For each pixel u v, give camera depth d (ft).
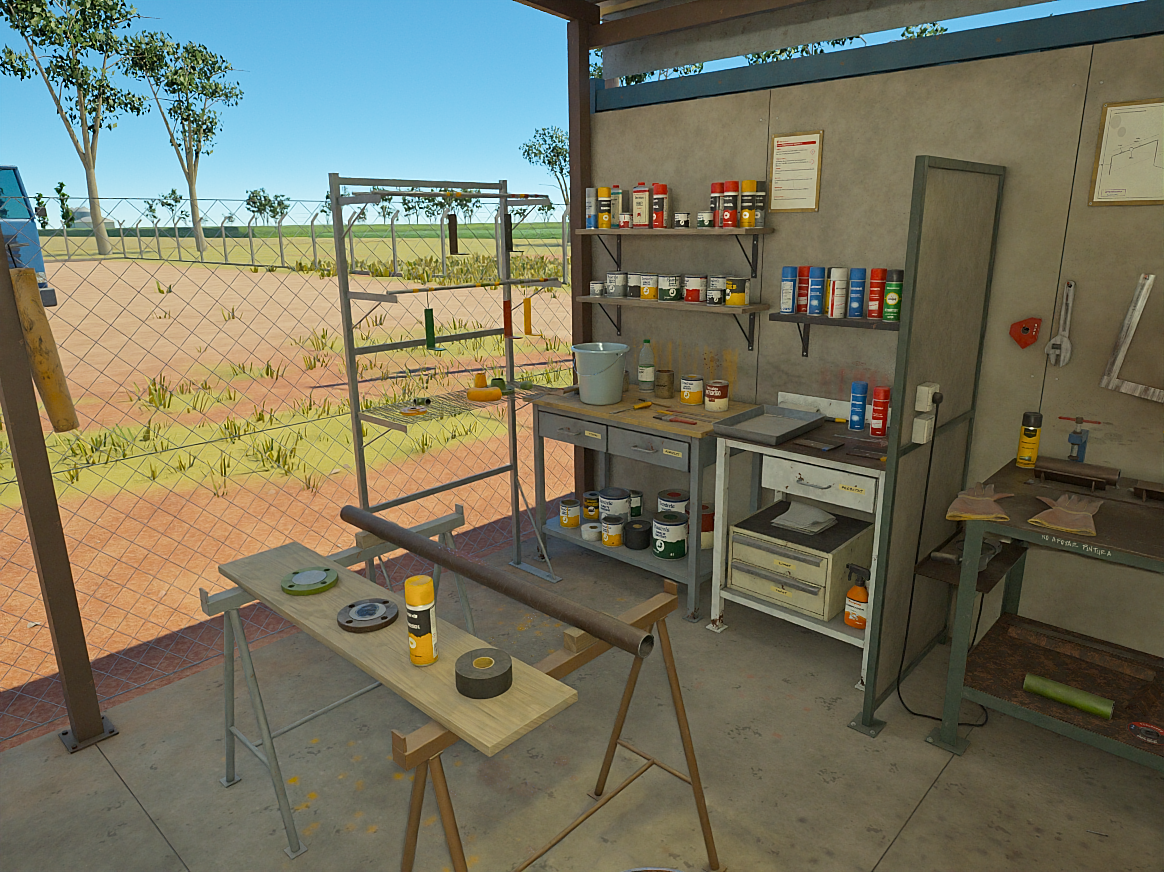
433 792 8.130
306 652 10.834
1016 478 9.000
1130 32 8.438
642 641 6.023
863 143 10.282
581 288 13.796
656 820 7.711
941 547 9.437
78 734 8.921
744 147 11.459
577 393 13.066
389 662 5.887
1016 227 9.268
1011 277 9.412
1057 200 8.931
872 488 9.205
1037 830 7.526
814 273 10.653
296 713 9.478
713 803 7.927
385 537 8.041
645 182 12.792
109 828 7.696
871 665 8.872
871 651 8.836
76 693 8.830
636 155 12.805
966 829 7.549
